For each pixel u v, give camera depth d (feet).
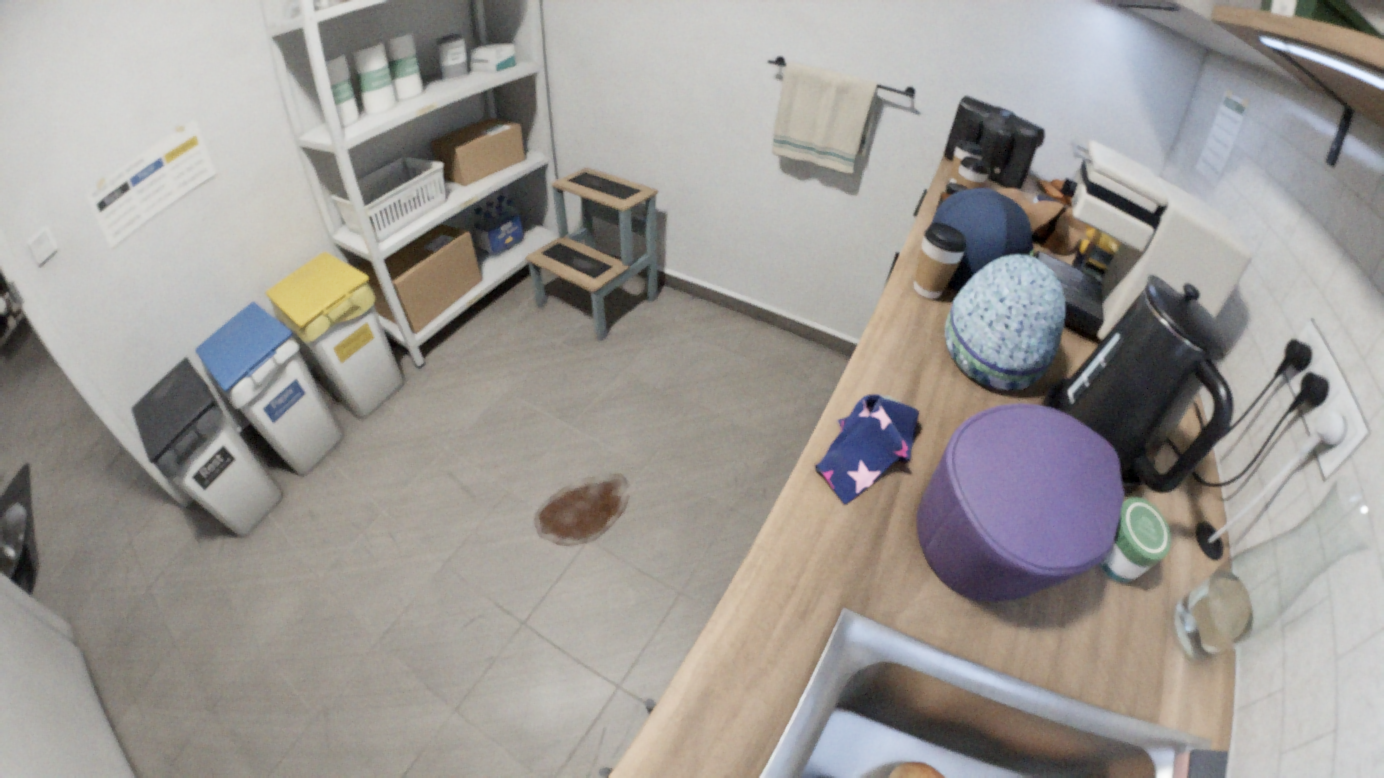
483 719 3.352
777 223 5.766
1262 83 1.521
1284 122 1.348
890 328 2.218
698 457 5.275
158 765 2.120
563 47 5.451
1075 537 1.124
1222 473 1.646
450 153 5.585
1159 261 1.781
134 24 1.868
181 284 3.574
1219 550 1.378
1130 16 2.519
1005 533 1.147
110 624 2.888
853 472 1.664
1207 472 1.672
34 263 1.831
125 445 3.268
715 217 6.140
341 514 4.483
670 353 6.320
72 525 3.486
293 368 4.200
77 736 1.447
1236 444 1.596
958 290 2.458
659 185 6.225
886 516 1.566
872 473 1.660
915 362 2.072
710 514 4.822
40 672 1.470
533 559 4.392
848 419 1.757
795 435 5.520
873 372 2.018
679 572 4.400
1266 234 1.588
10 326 6.496
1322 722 0.484
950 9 3.366
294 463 4.553
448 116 5.972
